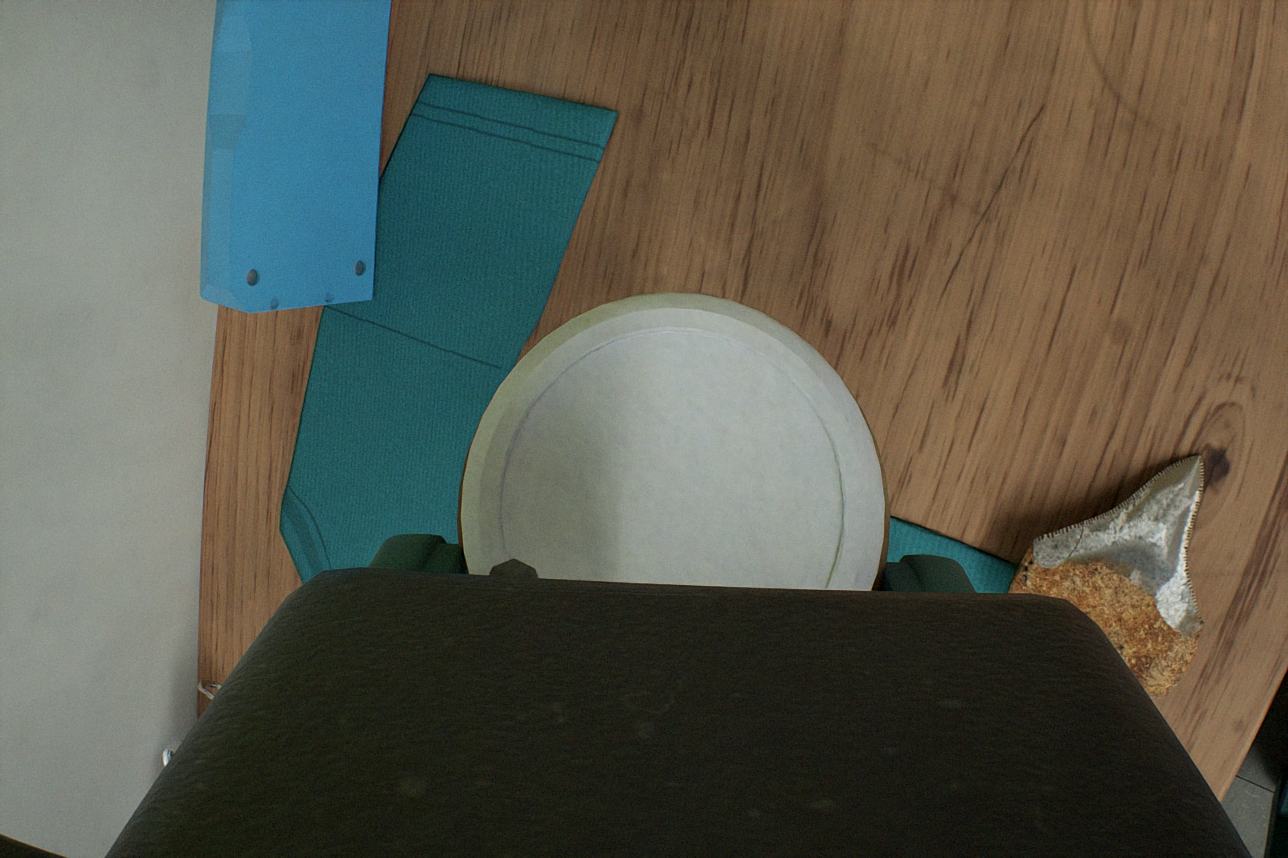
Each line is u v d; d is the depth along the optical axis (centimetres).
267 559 51.3
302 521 48.8
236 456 51.3
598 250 38.3
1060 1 28.5
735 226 35.3
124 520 49.8
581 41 37.2
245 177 37.3
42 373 42.9
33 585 45.7
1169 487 28.7
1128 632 28.8
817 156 33.4
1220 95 26.5
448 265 41.5
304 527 48.8
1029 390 31.2
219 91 37.8
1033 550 30.2
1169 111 27.5
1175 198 27.9
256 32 36.1
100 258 43.8
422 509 44.6
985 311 31.5
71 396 44.8
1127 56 27.8
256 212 38.1
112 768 53.5
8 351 40.9
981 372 31.9
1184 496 28.5
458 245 41.2
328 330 46.0
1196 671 29.5
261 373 49.2
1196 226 27.7
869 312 33.4
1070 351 30.3
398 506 45.3
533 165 38.8
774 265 34.9
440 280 41.8
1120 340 29.5
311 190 39.8
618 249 37.8
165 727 56.4
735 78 34.4
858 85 32.3
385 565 12.0
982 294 31.5
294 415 48.3
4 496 42.9
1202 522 28.9
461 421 42.6
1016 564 32.2
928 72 31.1
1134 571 28.9
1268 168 26.1
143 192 44.5
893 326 33.1
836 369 34.4
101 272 44.1
